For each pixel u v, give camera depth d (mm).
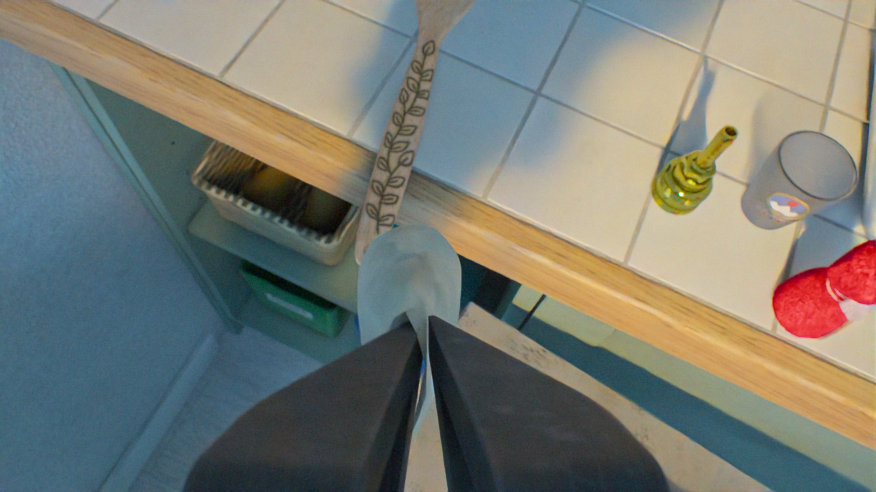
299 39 449
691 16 498
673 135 447
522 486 69
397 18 466
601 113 448
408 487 436
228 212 793
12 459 771
